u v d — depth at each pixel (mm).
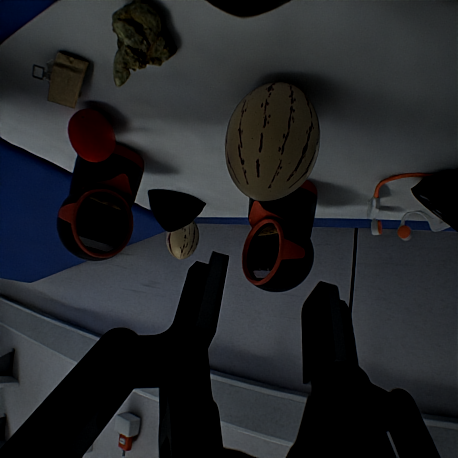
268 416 639
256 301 774
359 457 72
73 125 294
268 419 637
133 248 1009
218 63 229
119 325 955
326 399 99
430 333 578
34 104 316
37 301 1194
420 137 268
